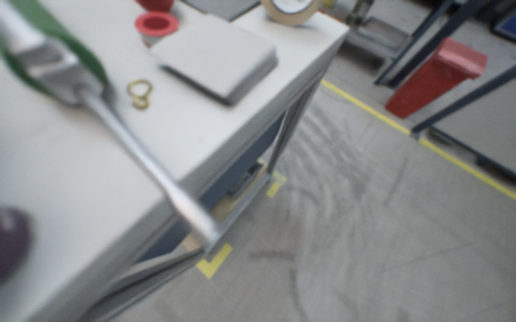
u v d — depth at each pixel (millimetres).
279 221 973
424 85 1174
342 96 1485
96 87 134
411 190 1153
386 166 1216
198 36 191
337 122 1348
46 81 111
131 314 738
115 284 239
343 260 921
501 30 2292
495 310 895
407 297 878
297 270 877
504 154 1129
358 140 1291
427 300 882
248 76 175
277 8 240
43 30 118
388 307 850
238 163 413
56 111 153
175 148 149
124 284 251
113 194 128
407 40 1562
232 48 188
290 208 1012
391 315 837
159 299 770
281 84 199
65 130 146
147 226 141
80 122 150
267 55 192
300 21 248
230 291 810
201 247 721
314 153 1198
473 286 934
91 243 113
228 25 206
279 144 604
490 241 1057
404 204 1103
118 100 165
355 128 1341
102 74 157
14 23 100
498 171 1307
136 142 116
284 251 909
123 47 198
